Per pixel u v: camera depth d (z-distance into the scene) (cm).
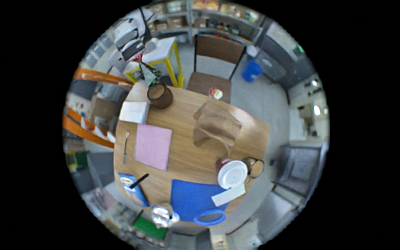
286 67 39.2
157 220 14.5
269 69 76.1
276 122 106.8
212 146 30.3
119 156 29.5
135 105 28.6
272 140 103.8
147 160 28.9
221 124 28.7
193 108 31.7
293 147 65.8
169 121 31.2
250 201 92.5
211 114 28.9
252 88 111.8
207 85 62.8
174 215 20.0
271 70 74.5
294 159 55.7
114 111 94.5
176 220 18.9
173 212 19.6
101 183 25.5
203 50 39.6
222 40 27.3
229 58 40.8
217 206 27.2
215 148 30.3
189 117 31.4
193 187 28.5
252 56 80.8
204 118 29.4
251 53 70.5
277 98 111.9
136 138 29.6
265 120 106.9
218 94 51.2
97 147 99.6
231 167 18.1
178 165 29.7
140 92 32.5
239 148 30.3
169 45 34.1
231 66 115.7
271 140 103.8
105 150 100.1
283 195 45.4
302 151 39.8
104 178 33.9
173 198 27.8
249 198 93.7
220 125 28.8
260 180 97.3
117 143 30.1
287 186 42.7
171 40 35.1
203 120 29.6
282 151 101.5
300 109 97.7
